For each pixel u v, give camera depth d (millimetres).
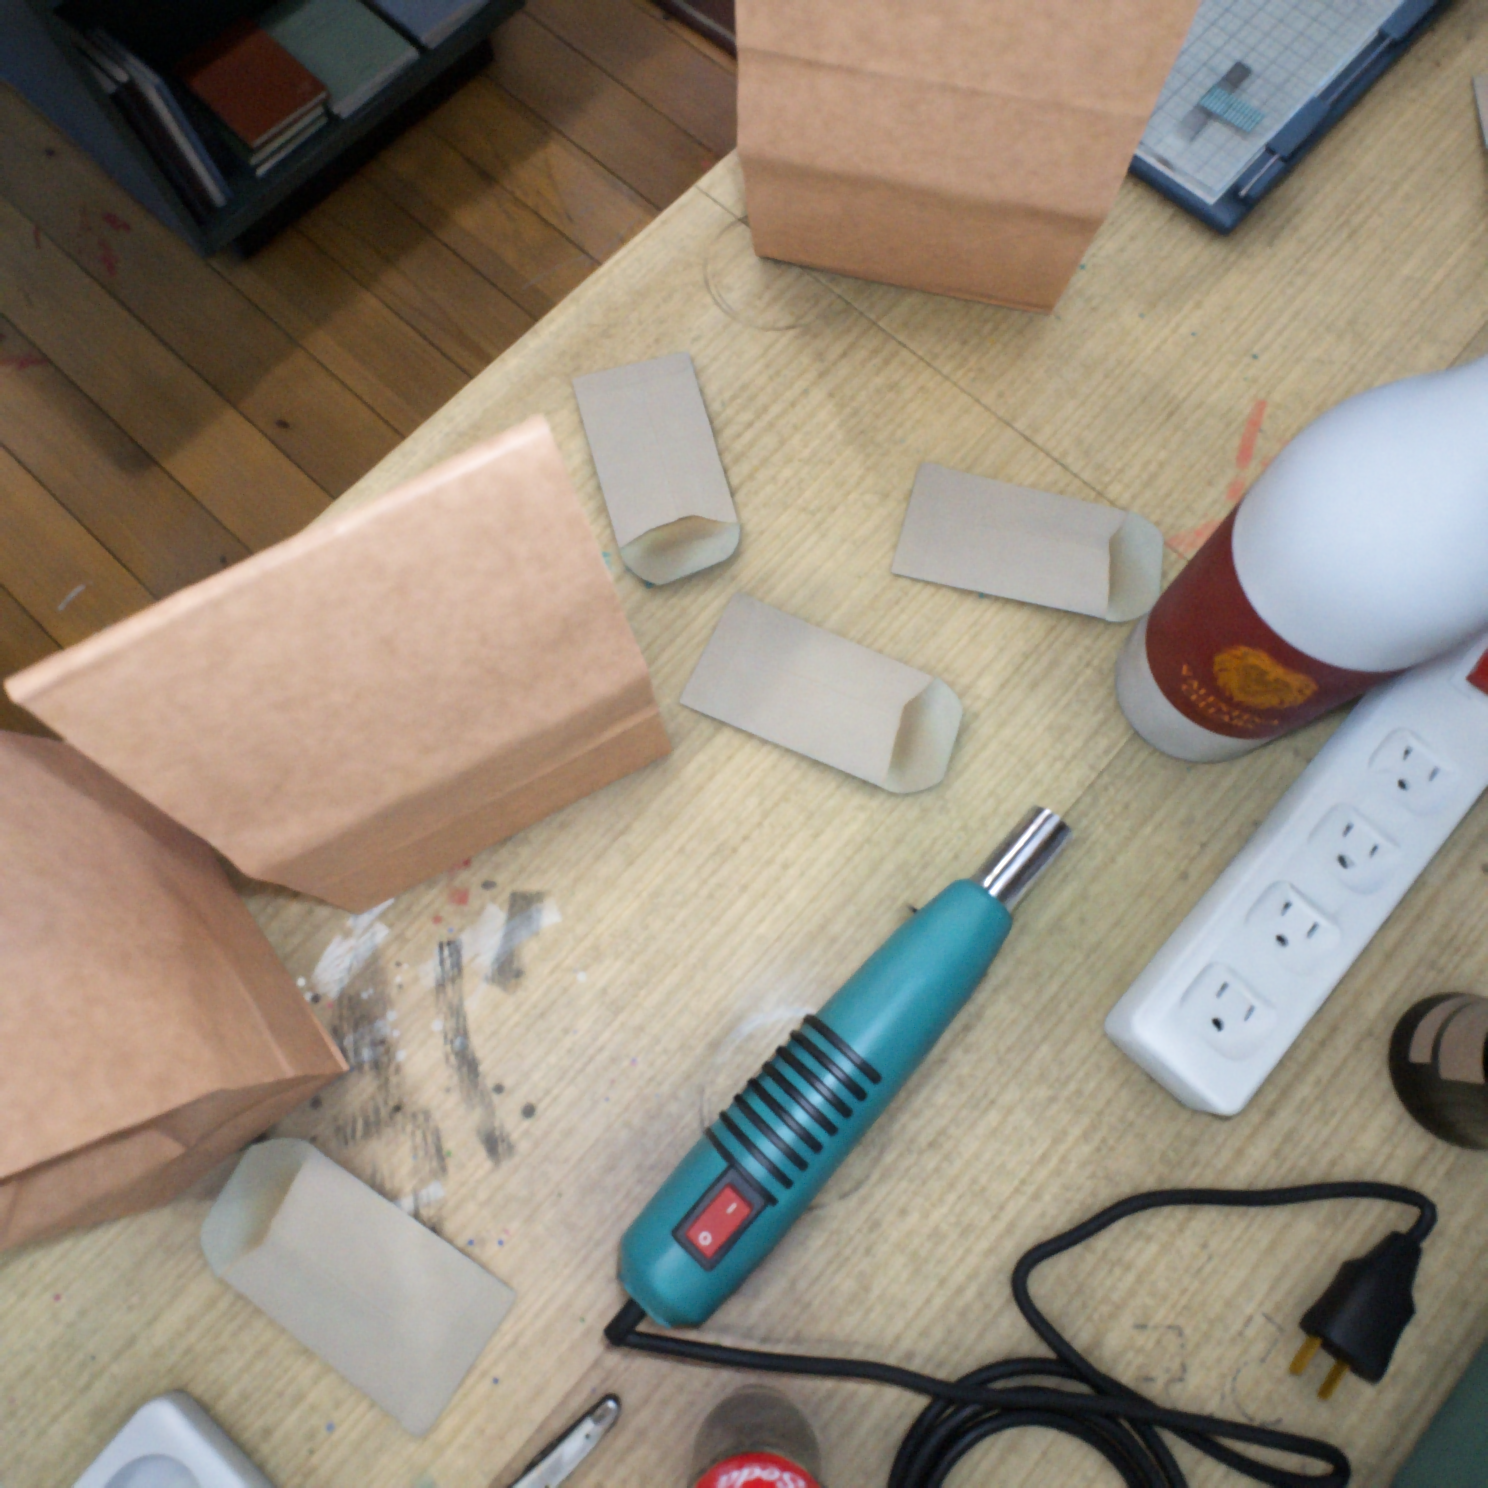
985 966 404
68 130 1530
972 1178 425
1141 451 514
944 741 469
